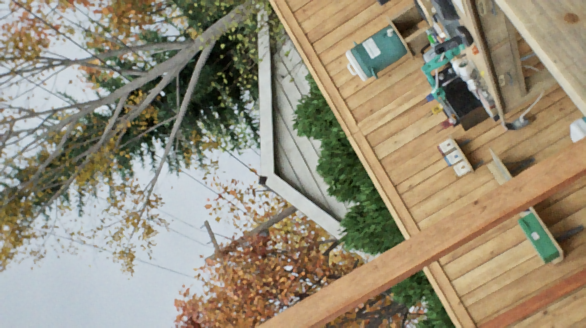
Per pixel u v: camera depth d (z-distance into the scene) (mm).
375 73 5865
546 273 5102
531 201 2061
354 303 2185
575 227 5119
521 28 904
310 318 2192
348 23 6367
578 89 842
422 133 5784
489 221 2070
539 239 4852
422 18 5944
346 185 7334
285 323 2218
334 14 6456
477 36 3001
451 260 5391
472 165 5545
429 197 5602
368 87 6099
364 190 6963
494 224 2104
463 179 5540
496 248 5289
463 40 3097
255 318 8662
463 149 5613
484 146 5554
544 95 5491
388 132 5903
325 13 6495
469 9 2779
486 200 2092
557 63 861
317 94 7436
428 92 5852
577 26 865
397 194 5694
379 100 6023
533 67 5592
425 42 5784
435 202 5571
